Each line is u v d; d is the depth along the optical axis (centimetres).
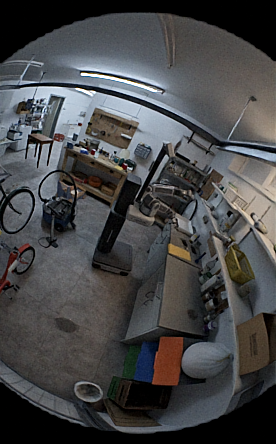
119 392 63.1
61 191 269.5
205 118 195.2
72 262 188.1
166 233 207.4
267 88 33.5
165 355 71.7
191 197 170.3
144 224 143.7
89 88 84.1
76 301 149.9
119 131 286.0
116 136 288.5
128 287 198.1
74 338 114.4
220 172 218.2
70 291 155.9
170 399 55.6
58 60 87.6
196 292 119.8
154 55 65.3
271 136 89.5
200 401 35.7
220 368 43.8
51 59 78.4
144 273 210.3
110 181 354.9
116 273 208.1
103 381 85.0
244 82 46.2
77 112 583.0
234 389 19.9
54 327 113.1
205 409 23.4
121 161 288.2
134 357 104.6
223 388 35.1
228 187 136.1
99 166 280.9
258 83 36.0
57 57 75.7
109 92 85.3
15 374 35.9
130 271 203.9
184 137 269.4
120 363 110.2
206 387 46.3
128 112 261.8
